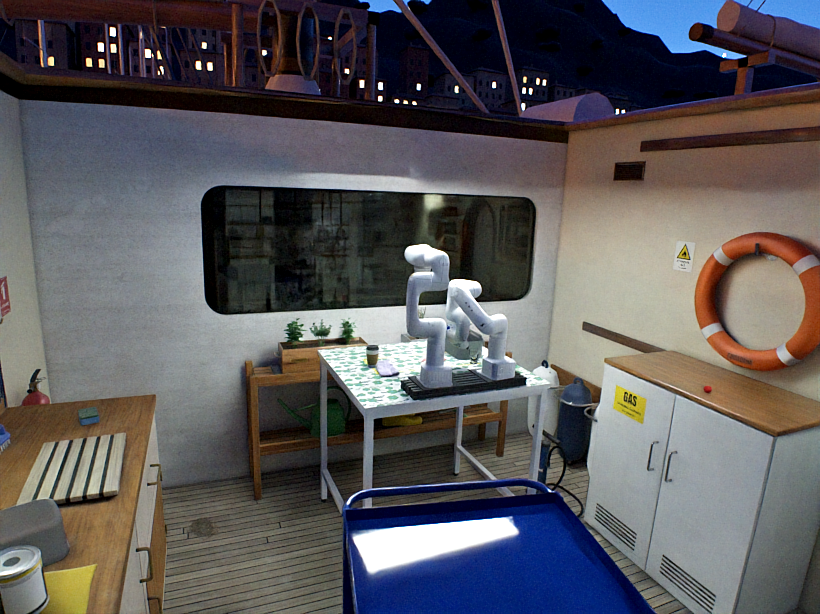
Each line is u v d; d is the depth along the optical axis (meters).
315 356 2.964
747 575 1.990
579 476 3.348
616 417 2.591
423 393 2.170
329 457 3.404
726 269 2.528
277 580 2.340
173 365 2.906
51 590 1.116
